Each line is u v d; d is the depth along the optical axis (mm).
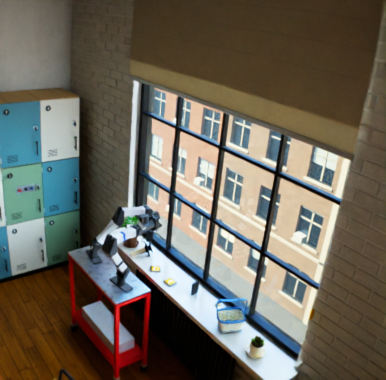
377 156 1868
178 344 3256
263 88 2302
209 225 3070
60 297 4105
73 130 4052
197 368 3113
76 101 3963
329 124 2012
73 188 4281
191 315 2893
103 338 3304
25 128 3736
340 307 2161
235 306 2977
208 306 2992
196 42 2671
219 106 2591
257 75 2319
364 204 1961
